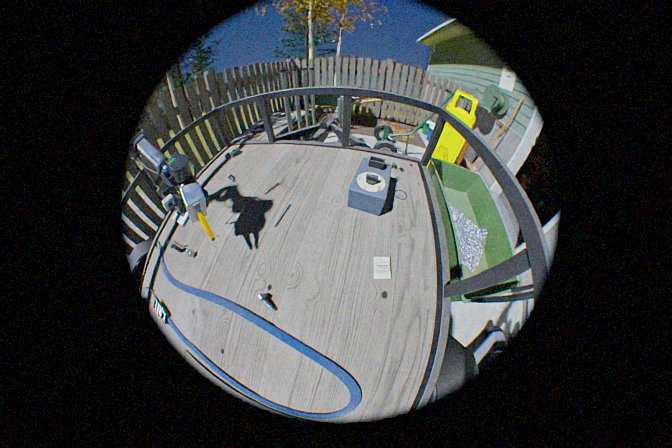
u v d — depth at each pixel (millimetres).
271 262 347
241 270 320
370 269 344
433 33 1345
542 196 1547
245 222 418
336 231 411
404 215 452
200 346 131
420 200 495
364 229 418
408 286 312
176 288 222
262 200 478
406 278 326
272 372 153
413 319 254
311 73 1175
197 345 128
